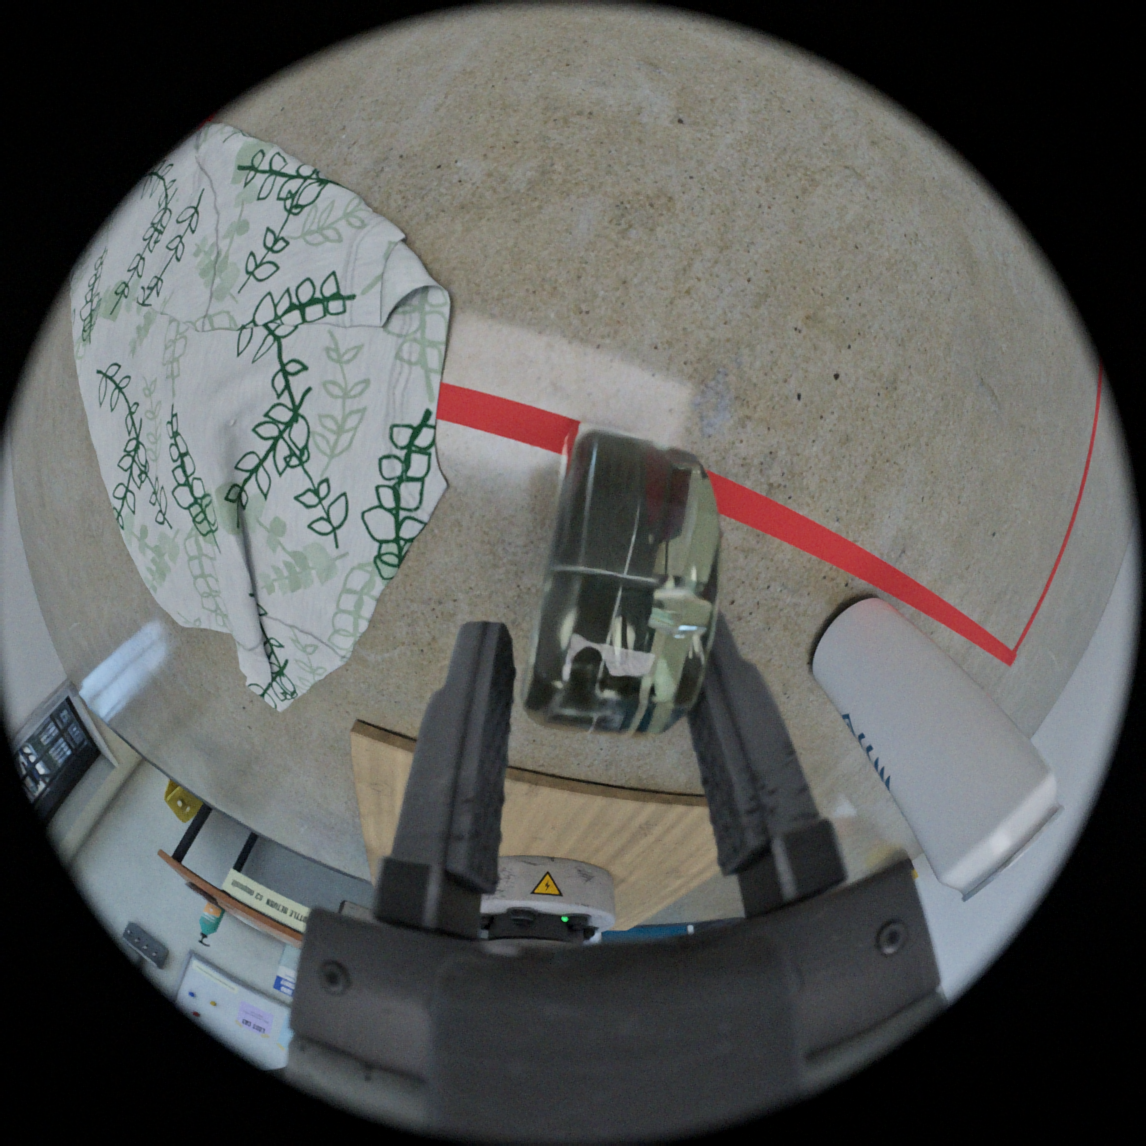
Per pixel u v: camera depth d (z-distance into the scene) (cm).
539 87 7.8
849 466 15.4
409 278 11.5
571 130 9.2
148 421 13.5
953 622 19.3
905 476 15.4
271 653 20.3
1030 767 5.5
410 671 20.6
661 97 7.9
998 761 6.7
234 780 28.8
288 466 15.5
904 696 12.1
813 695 21.4
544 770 23.9
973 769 7.5
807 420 14.7
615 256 12.2
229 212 8.8
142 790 84.8
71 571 18.5
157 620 20.2
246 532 16.9
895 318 11.9
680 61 6.3
